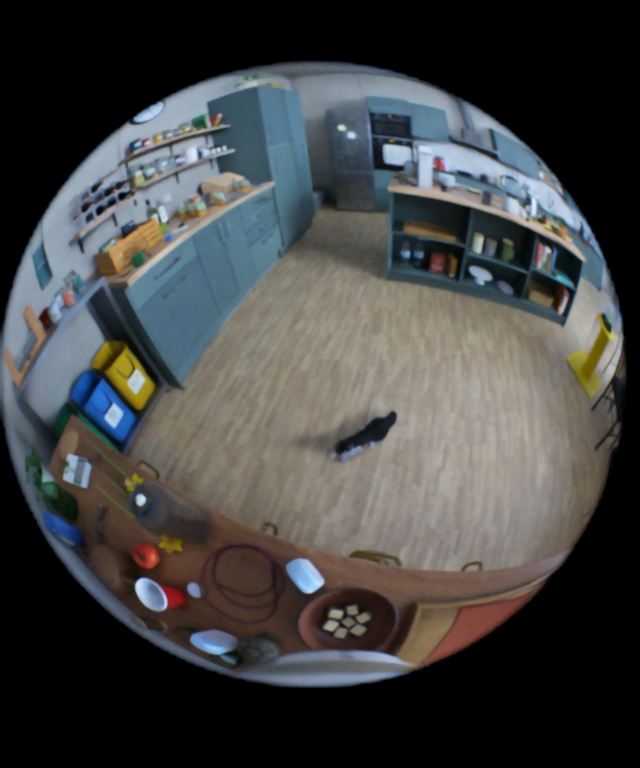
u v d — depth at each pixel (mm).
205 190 1987
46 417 1082
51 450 1107
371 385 1683
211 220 1589
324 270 2596
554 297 1840
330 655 69
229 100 1353
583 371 1464
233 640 298
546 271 1593
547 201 2316
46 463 976
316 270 2610
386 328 1989
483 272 2073
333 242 3017
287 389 1730
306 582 321
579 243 2064
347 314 2128
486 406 1479
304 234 3265
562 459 1113
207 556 457
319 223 3498
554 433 1246
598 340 1167
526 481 1119
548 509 948
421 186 1678
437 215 1939
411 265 2336
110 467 599
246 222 2035
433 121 2173
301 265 2708
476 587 338
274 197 2303
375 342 1909
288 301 2316
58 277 1013
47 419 1091
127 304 1236
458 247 2090
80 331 1339
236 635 326
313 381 1749
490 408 1466
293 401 1669
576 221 1982
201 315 1834
